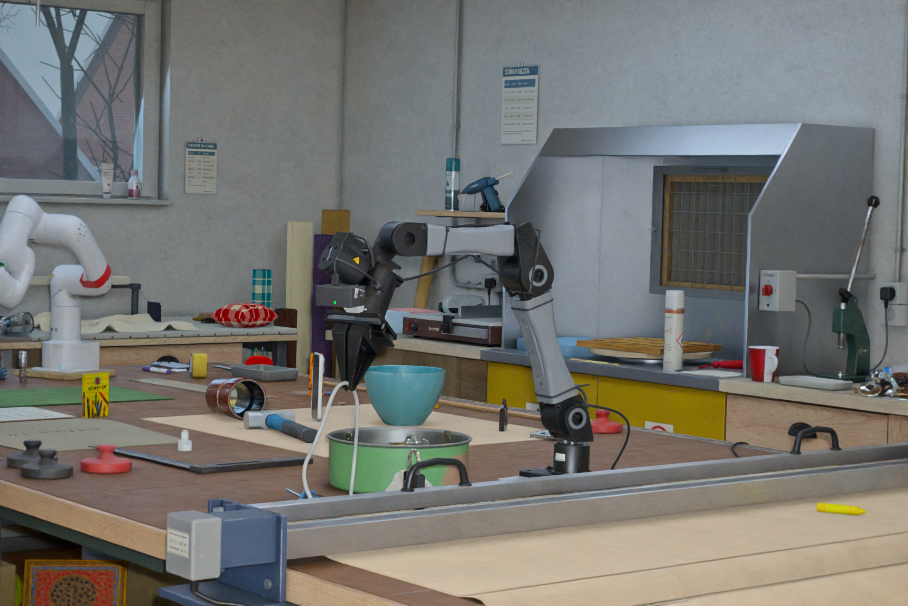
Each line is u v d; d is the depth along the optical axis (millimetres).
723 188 6147
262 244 7790
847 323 5420
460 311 6532
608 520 2856
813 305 5638
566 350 6104
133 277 7418
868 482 3245
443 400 4559
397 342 6632
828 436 5135
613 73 6680
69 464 3256
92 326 6745
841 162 5678
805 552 2678
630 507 2884
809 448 5189
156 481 3206
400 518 2609
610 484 2999
